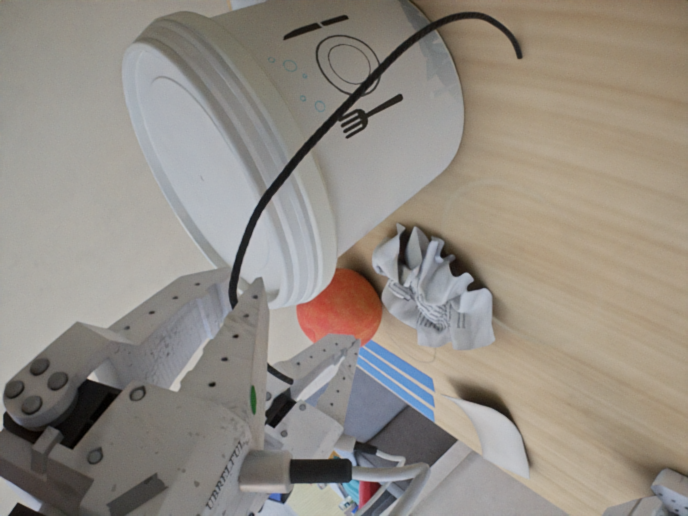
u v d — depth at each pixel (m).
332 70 0.206
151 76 0.230
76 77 0.430
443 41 0.247
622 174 0.208
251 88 0.178
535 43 0.205
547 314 0.305
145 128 0.288
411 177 0.257
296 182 0.190
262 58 0.194
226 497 0.104
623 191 0.212
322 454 0.284
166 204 0.552
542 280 0.292
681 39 0.149
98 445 0.100
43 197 0.453
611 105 0.192
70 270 0.500
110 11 0.425
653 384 0.256
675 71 0.159
